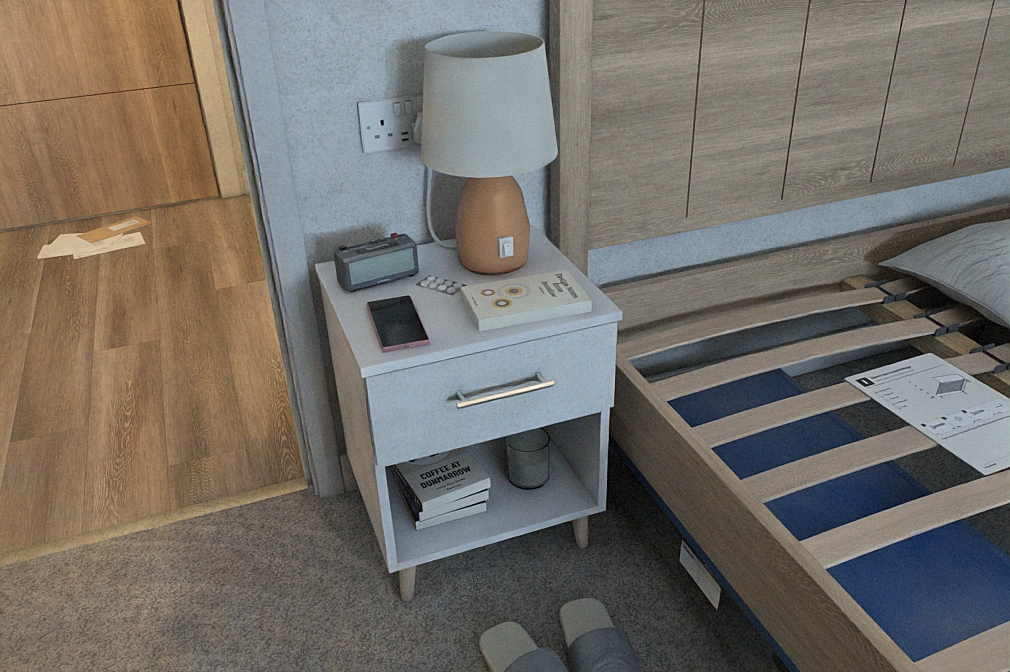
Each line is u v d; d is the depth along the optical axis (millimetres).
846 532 1231
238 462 1876
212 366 2213
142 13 2845
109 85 2912
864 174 1807
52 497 1797
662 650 1419
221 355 2258
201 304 2503
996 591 1296
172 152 3085
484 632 1443
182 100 3015
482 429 1347
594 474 1532
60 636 1486
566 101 1480
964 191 2010
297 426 1731
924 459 1807
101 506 1768
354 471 1653
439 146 1312
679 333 1708
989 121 1859
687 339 1687
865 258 1922
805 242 1913
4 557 1649
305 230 1495
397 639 1456
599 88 1502
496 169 1298
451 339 1272
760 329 1992
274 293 1578
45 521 1735
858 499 1477
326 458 1722
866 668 1002
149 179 3101
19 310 2510
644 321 1785
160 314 2460
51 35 2785
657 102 1555
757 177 1713
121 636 1481
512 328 1293
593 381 1380
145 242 2893
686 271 1787
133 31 2861
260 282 2611
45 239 2943
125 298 2551
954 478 1753
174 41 2918
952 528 1411
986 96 1822
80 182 3026
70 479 1846
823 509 1459
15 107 2846
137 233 2956
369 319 1331
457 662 1412
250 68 1327
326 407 1665
